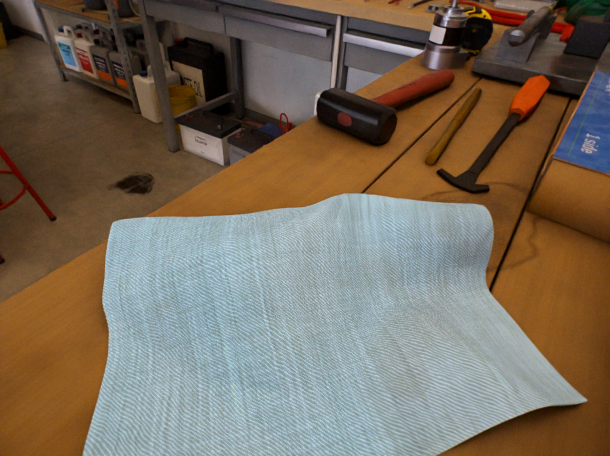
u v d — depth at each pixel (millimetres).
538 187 347
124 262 259
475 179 395
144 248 265
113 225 287
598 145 344
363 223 278
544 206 352
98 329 249
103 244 310
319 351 223
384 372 225
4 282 1407
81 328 250
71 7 2444
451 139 473
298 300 229
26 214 1707
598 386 231
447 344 227
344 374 223
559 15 1078
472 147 459
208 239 254
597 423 214
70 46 2635
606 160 323
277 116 2380
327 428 204
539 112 547
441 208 273
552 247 326
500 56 642
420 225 269
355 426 207
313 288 238
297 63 2089
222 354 219
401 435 203
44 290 272
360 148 448
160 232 276
